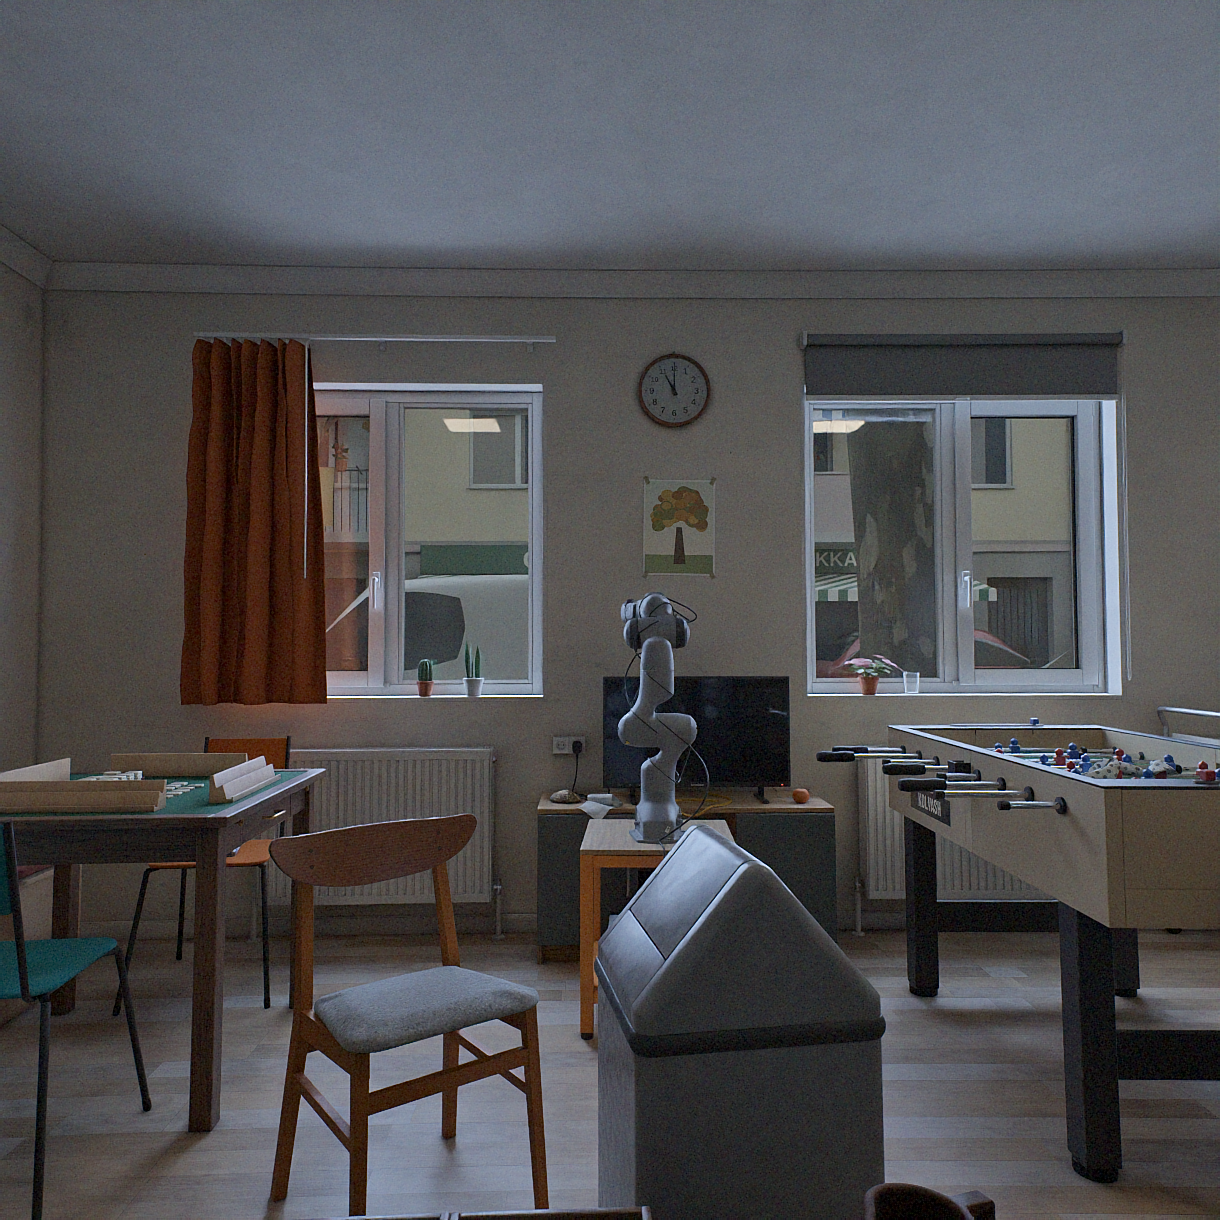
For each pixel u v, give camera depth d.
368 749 3.739
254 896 3.702
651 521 3.885
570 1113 2.350
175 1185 2.069
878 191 3.196
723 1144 1.315
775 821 3.439
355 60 2.481
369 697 3.832
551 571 3.868
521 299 3.908
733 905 1.334
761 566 3.891
